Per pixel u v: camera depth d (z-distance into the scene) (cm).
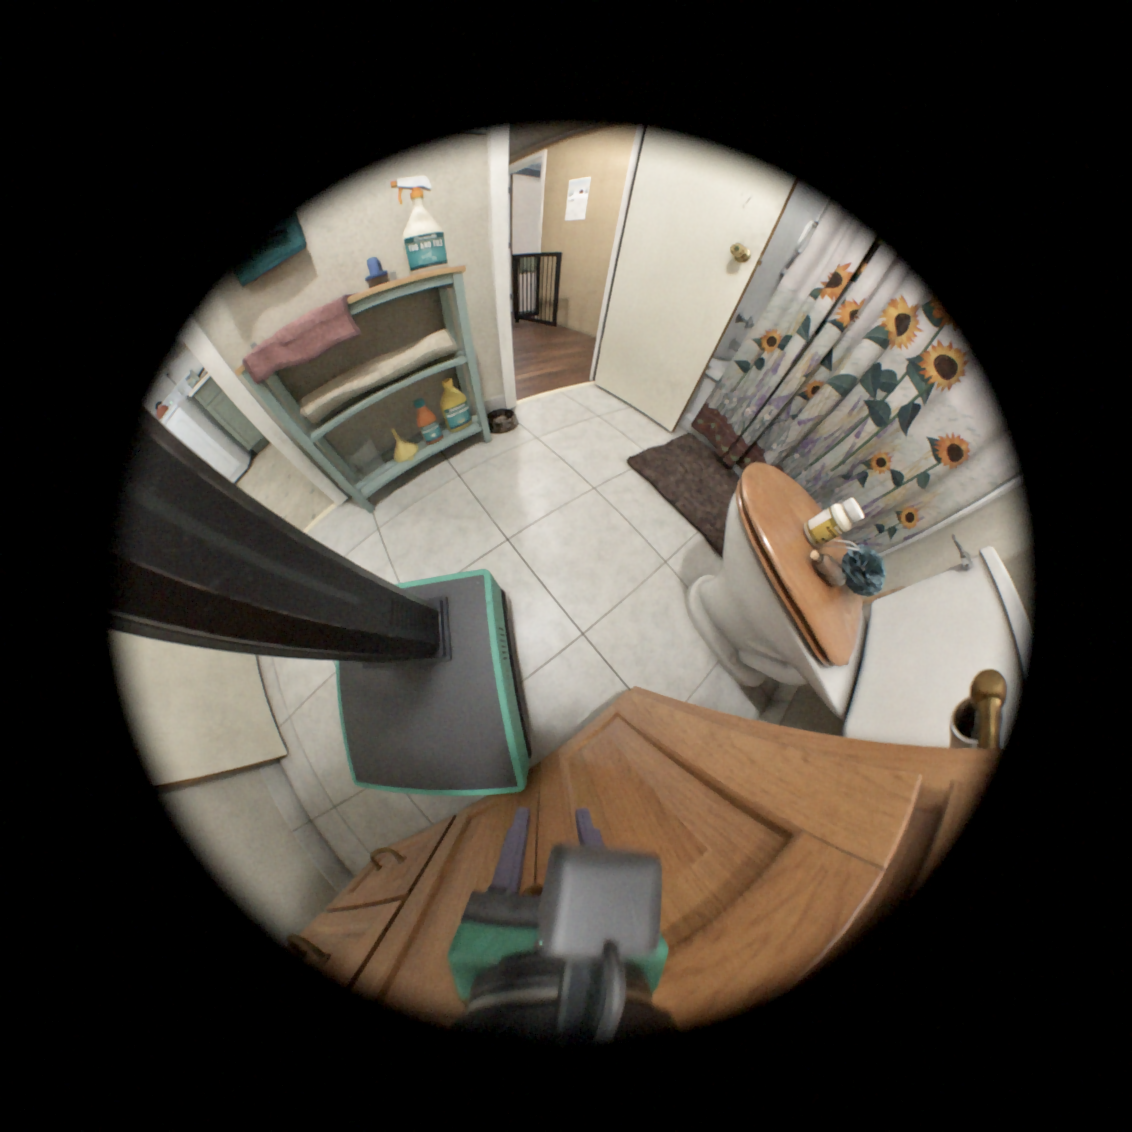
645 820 13.5
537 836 18.3
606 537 74.9
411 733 30.6
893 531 38.2
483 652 37.1
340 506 69.4
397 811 38.9
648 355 75.3
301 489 70.5
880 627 25.7
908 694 11.8
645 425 100.7
